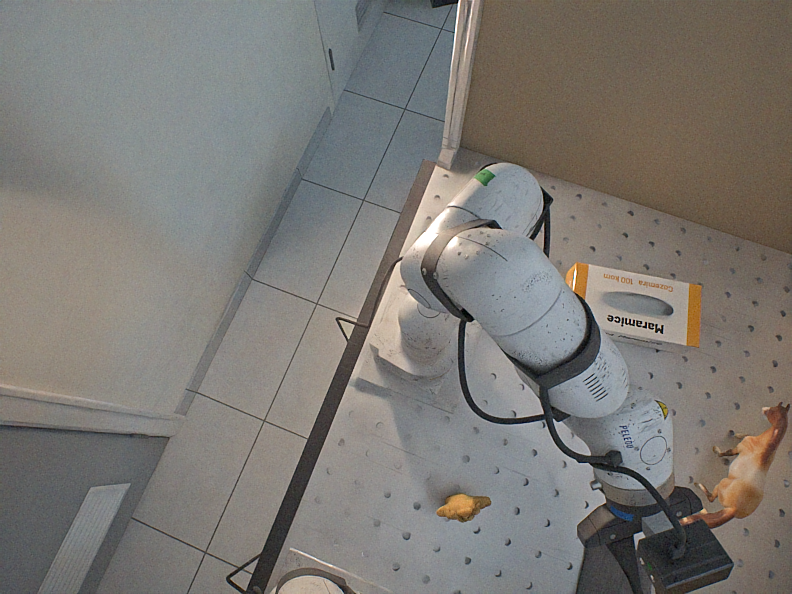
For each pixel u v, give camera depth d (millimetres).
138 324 1338
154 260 1308
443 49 2221
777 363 924
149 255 1280
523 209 492
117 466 1484
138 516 1686
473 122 976
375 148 2081
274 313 1884
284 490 1704
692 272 978
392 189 2025
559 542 844
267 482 1712
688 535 468
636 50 700
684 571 447
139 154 1116
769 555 831
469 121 977
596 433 495
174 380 1635
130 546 1659
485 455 886
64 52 850
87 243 1060
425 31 2252
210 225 1514
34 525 1208
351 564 839
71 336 1111
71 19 840
